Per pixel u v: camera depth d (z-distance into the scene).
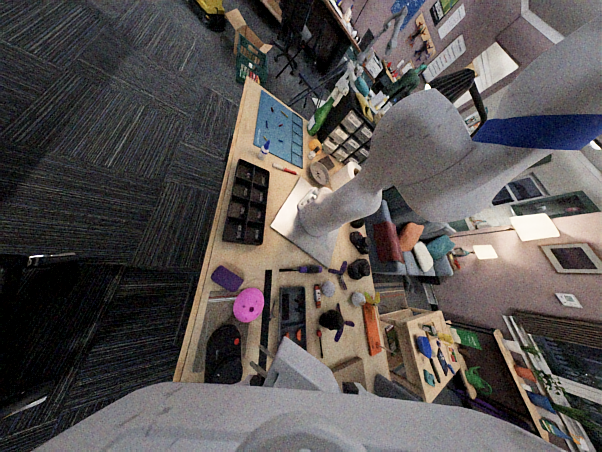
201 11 1.604
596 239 1.841
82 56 0.997
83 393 0.656
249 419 0.061
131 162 0.961
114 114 0.990
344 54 2.658
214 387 0.083
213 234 0.339
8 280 0.544
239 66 1.574
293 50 2.771
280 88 2.172
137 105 1.078
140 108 1.083
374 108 2.034
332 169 0.724
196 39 1.558
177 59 1.367
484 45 3.025
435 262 2.405
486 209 3.907
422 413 0.070
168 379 0.786
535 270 2.090
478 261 2.497
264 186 0.433
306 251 0.468
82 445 0.051
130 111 1.044
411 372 1.343
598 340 1.709
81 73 0.967
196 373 0.262
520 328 2.144
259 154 0.468
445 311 2.703
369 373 0.476
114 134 0.958
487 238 2.467
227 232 0.354
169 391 0.079
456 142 0.205
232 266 0.342
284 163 0.543
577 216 1.948
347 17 2.518
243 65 1.713
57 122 0.846
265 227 0.420
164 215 0.970
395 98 1.964
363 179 0.301
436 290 2.850
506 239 2.319
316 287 0.448
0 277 0.532
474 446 0.056
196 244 1.019
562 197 2.997
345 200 0.351
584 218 1.914
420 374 1.272
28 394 0.576
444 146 0.207
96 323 0.717
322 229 0.463
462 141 0.206
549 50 0.170
